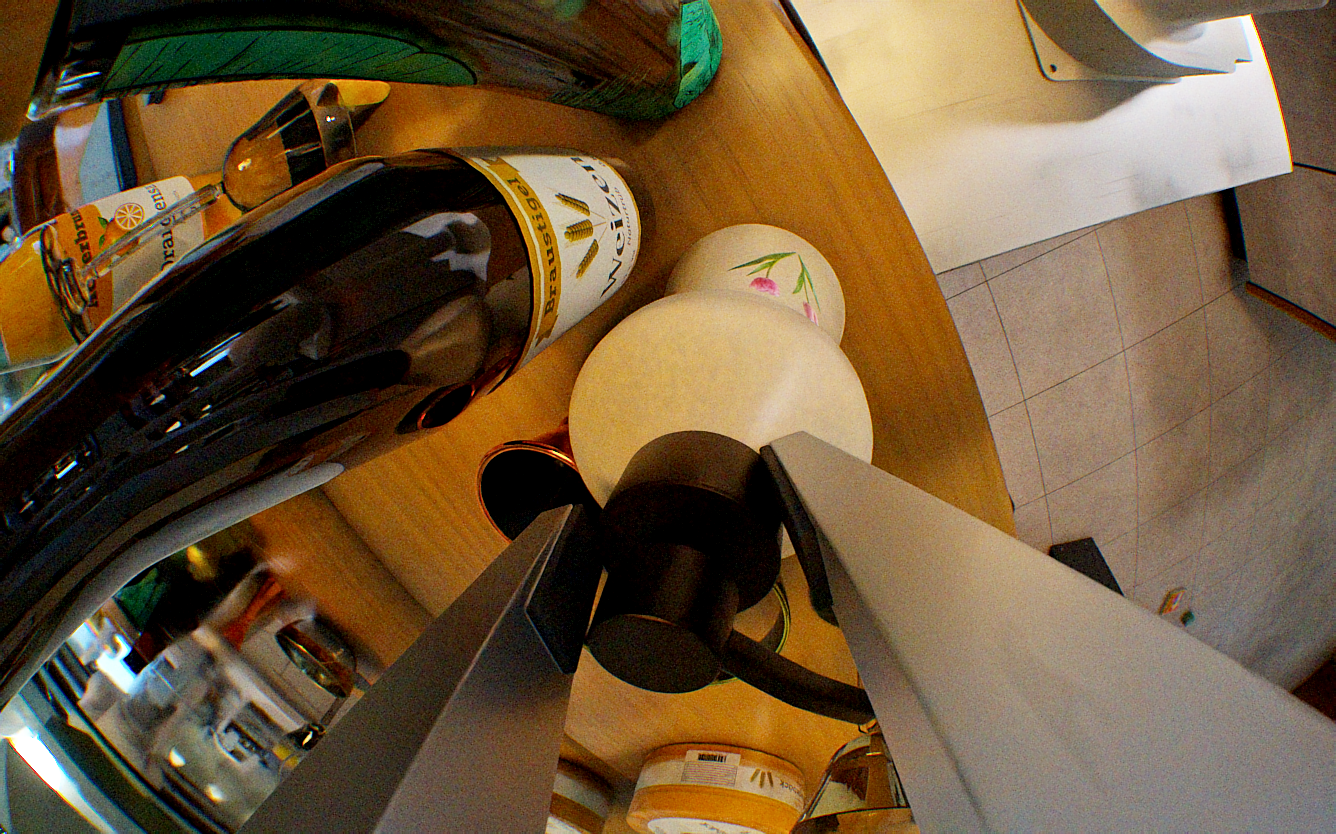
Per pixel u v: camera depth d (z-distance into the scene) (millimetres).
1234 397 851
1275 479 881
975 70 206
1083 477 1109
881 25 208
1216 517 1025
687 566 66
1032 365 1018
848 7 207
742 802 344
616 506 78
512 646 52
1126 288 859
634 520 79
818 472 64
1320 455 753
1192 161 177
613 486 103
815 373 91
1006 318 986
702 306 93
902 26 205
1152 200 203
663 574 64
